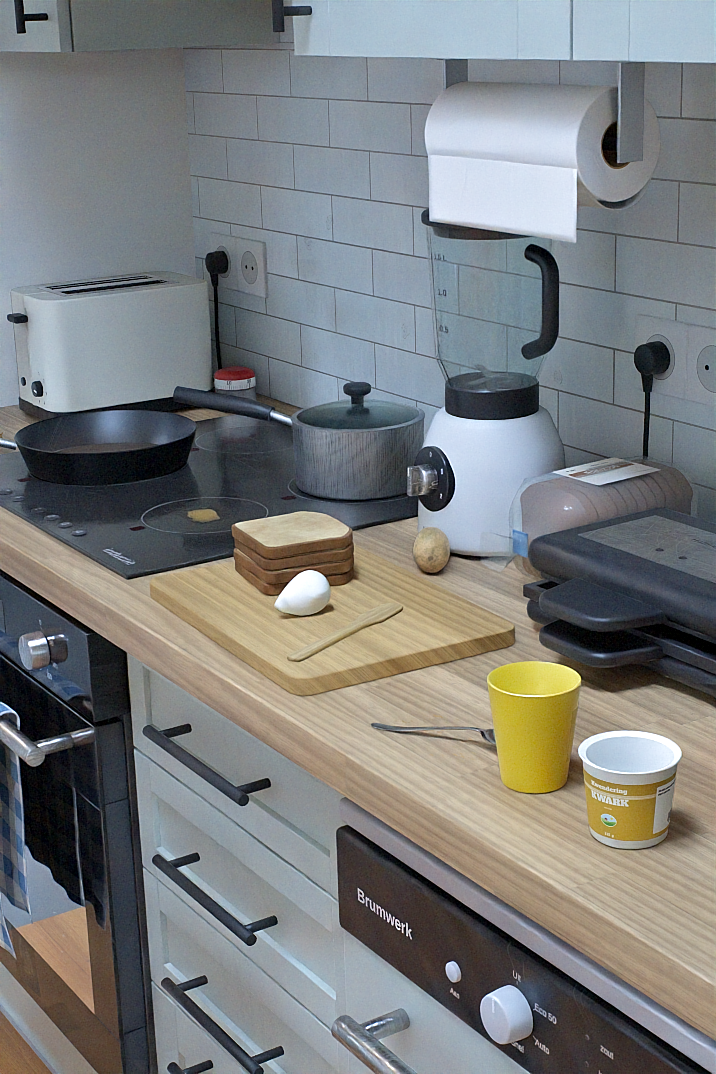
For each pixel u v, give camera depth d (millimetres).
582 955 1231
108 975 1971
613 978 1202
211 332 2799
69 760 1947
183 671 1642
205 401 2203
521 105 1577
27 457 2222
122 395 2541
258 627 1643
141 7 2331
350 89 2326
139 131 2694
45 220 2644
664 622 1499
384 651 1572
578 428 2052
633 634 1533
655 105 1841
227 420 2517
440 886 1370
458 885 1346
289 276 2555
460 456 1850
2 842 2109
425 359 2296
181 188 2756
